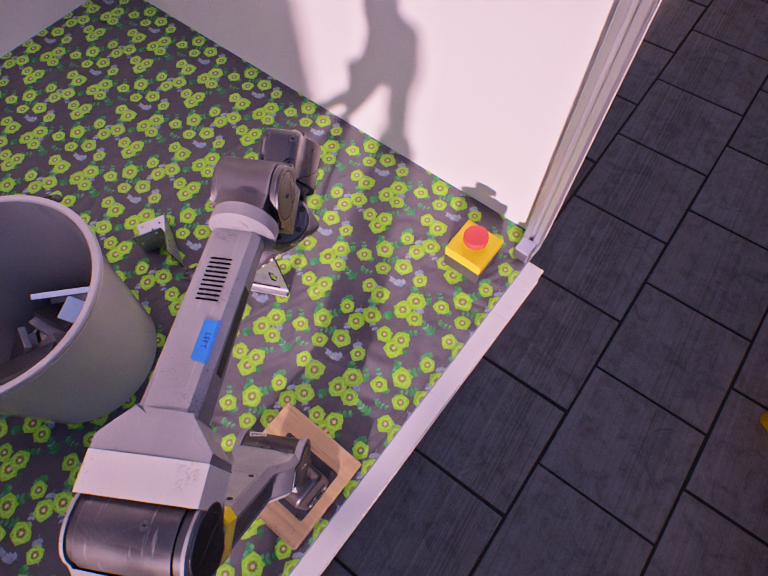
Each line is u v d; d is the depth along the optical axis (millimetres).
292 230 489
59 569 698
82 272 812
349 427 771
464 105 780
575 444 1491
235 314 385
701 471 1452
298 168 502
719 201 1842
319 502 711
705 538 1378
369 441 761
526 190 833
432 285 870
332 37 864
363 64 864
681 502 1418
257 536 710
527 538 1388
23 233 721
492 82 711
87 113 1059
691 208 1832
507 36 641
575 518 1406
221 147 1011
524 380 1577
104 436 333
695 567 1350
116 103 1069
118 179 983
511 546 1381
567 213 1835
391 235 915
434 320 842
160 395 345
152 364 811
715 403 1533
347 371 808
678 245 1767
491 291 862
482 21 648
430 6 683
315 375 807
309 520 701
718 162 1917
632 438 1494
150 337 799
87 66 1119
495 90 719
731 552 1362
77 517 317
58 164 1003
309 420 760
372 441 761
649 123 2005
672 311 1663
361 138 1013
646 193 1864
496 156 819
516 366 1596
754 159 1921
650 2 477
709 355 1597
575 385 1566
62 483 746
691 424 1510
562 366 1593
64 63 1125
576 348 1617
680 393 1548
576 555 1368
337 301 861
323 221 931
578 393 1557
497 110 744
